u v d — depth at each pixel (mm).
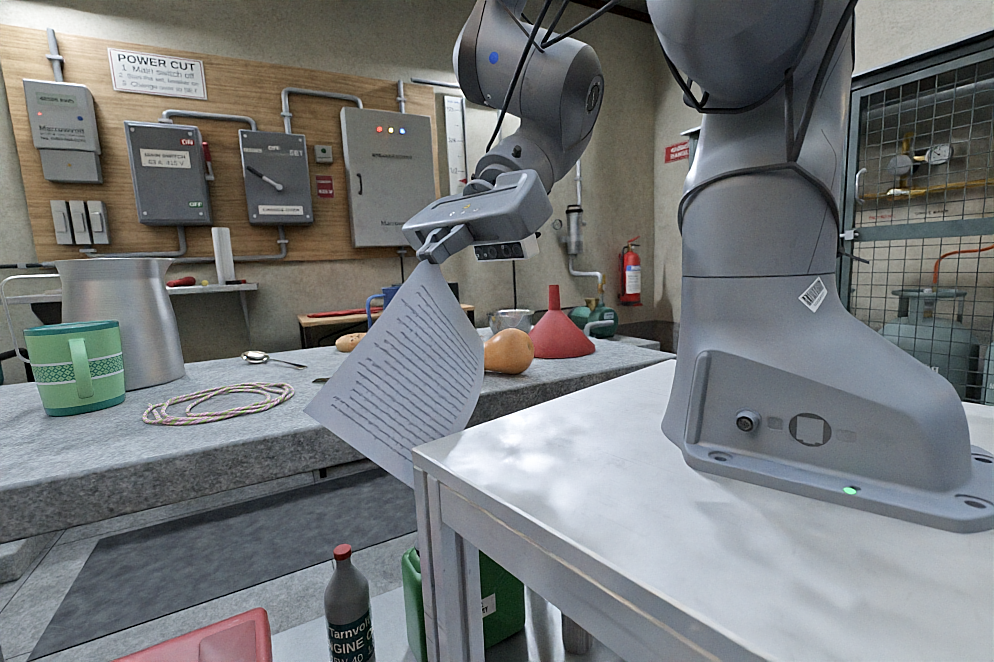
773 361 310
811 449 300
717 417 337
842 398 285
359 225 2310
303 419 494
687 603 203
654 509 279
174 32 1995
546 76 474
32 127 1743
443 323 482
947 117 1944
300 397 581
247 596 1330
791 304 313
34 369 535
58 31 1823
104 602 1326
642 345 2566
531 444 386
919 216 2061
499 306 2903
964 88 1889
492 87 512
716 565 227
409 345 457
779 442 312
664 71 3234
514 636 931
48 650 1162
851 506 271
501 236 447
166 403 557
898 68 1641
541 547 276
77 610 1299
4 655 1159
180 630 1214
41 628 1243
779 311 314
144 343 661
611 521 268
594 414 453
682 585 214
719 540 246
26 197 1808
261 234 2209
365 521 1687
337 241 2376
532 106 500
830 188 311
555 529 263
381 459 455
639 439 386
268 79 2156
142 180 1865
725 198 326
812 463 301
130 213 1966
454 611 387
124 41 1920
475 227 473
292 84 2206
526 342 630
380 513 1738
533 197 436
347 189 2358
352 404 444
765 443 318
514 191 451
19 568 1458
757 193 312
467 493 329
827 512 268
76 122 1800
